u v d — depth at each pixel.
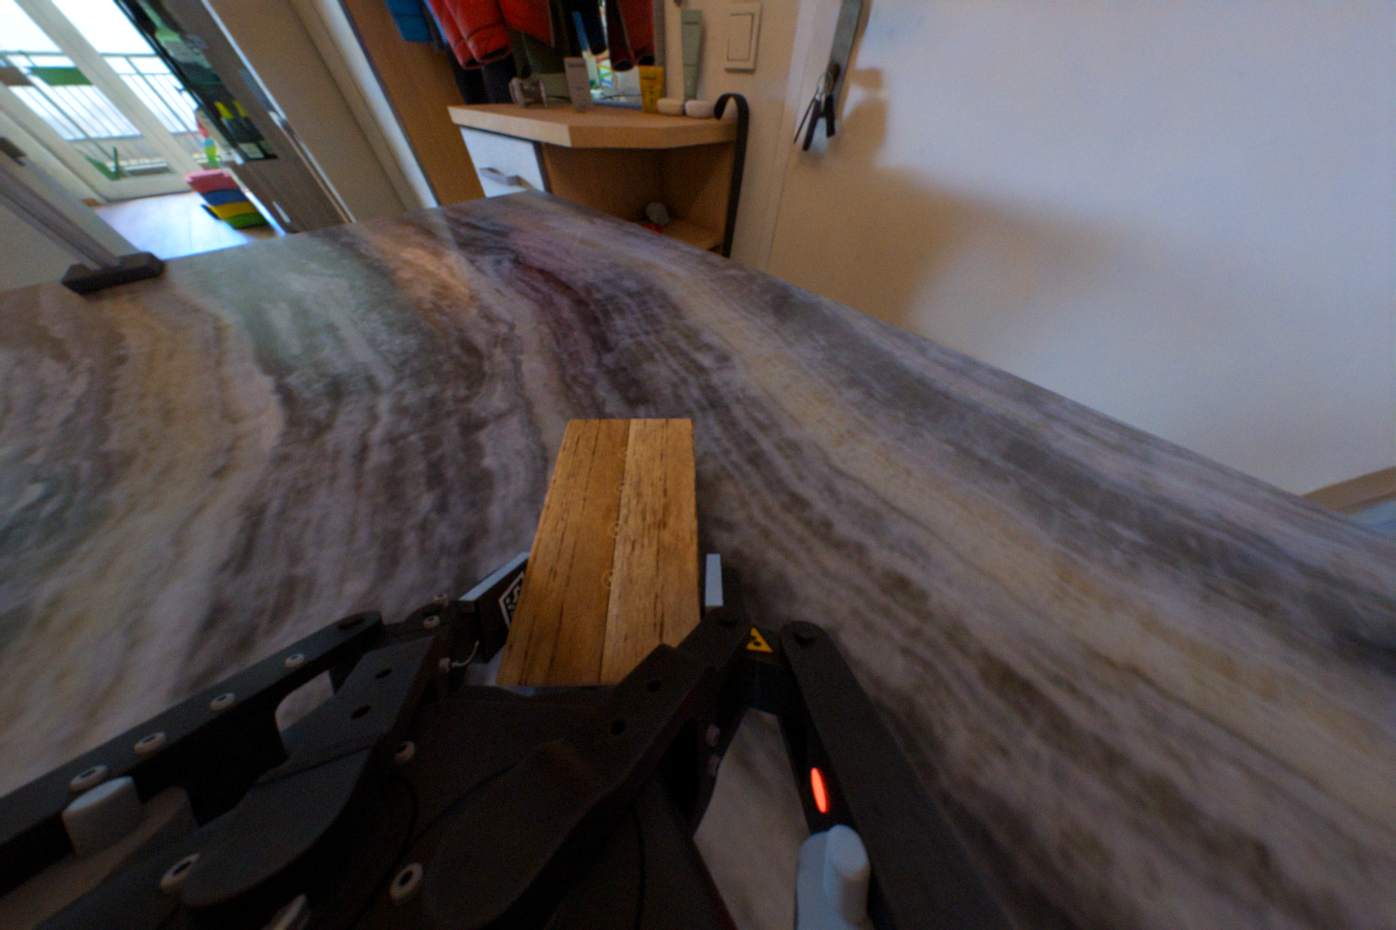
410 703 0.054
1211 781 0.102
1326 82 0.283
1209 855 0.091
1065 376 0.532
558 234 0.413
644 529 0.128
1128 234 0.409
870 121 0.519
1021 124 0.418
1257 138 0.318
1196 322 0.409
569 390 0.218
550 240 0.399
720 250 0.869
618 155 0.747
